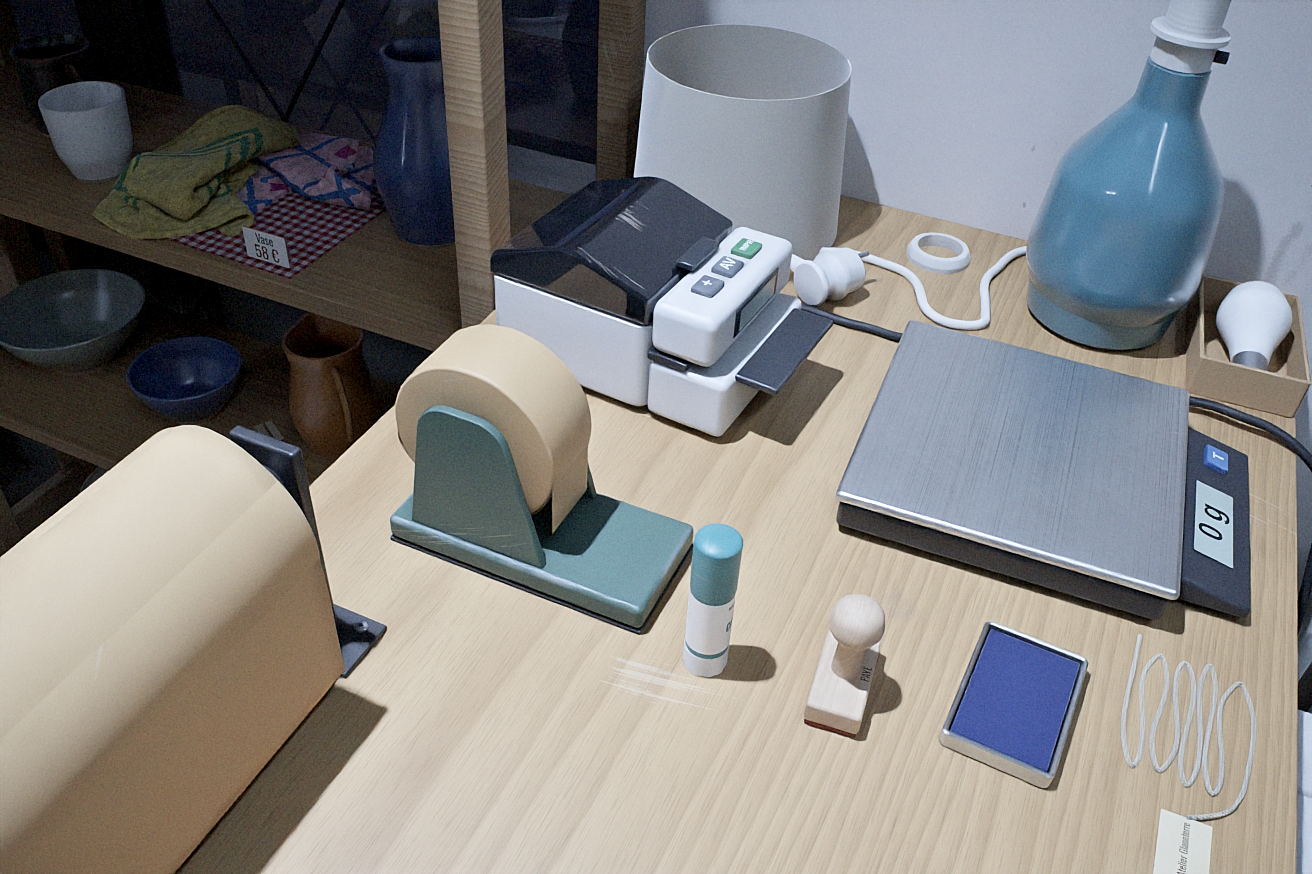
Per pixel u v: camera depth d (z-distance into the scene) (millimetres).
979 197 1009
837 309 905
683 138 891
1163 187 784
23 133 1256
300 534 500
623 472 740
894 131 1007
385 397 1469
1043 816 552
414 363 1531
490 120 833
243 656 481
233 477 481
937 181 1017
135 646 429
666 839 534
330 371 1283
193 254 1064
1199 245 810
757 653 626
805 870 525
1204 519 695
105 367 1494
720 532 561
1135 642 643
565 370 620
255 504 484
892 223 1023
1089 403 761
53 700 401
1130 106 800
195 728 463
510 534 635
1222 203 810
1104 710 604
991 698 596
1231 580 661
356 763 559
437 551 668
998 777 569
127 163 1179
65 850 409
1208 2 732
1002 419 743
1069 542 654
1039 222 866
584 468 656
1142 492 691
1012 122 957
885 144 1018
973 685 602
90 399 1440
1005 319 905
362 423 1340
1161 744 588
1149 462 715
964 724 582
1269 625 657
